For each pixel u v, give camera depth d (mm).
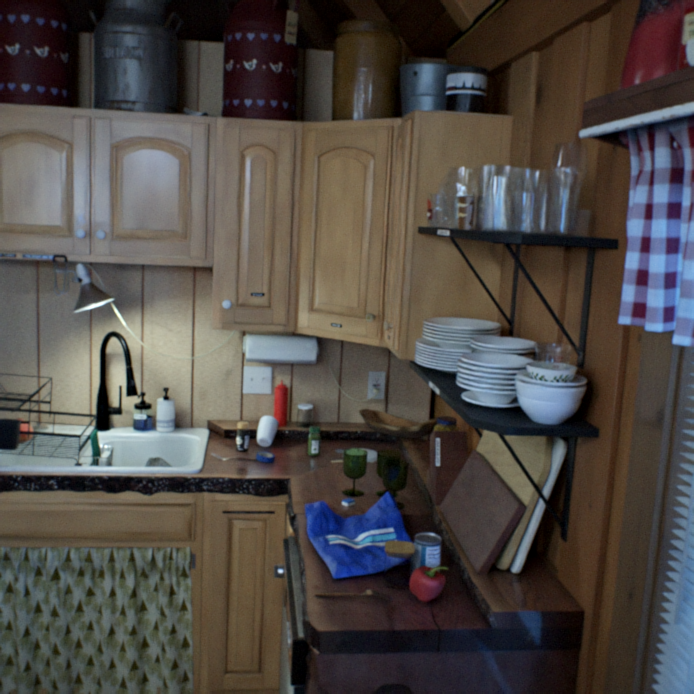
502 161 2464
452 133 2432
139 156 2825
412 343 2525
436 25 3584
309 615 1824
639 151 1450
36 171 2794
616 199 1732
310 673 1820
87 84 3069
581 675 1836
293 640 1867
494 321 2544
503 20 2472
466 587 2003
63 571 2745
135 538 2740
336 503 2546
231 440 3189
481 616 1858
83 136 2791
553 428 1766
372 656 1788
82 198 2825
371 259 2730
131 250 2873
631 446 1629
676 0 1289
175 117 2835
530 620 1814
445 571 2089
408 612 1860
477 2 2850
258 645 2855
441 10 3405
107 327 3227
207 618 2830
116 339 3239
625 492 1649
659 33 1301
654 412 1540
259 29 2819
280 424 3272
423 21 3688
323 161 2827
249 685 2868
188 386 3303
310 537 2259
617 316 1711
